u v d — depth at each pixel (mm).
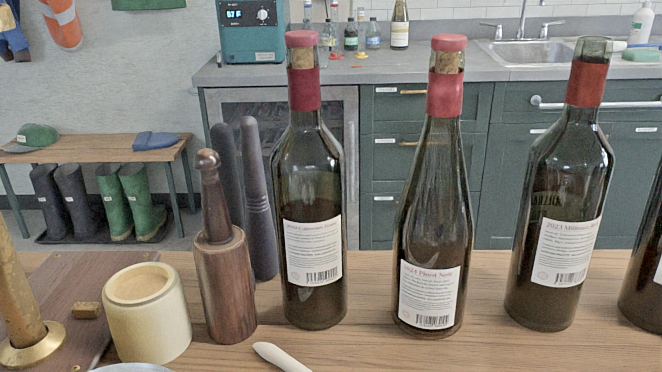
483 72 1804
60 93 2524
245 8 1872
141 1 2240
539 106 1798
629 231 2124
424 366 492
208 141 1989
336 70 1869
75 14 2277
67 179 2379
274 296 593
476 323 544
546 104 1794
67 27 2239
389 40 2326
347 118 1924
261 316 562
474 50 2100
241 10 1876
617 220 2101
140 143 2366
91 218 2558
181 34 2368
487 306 566
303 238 480
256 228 586
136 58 2428
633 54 1848
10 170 2740
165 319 485
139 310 467
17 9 2323
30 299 487
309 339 529
